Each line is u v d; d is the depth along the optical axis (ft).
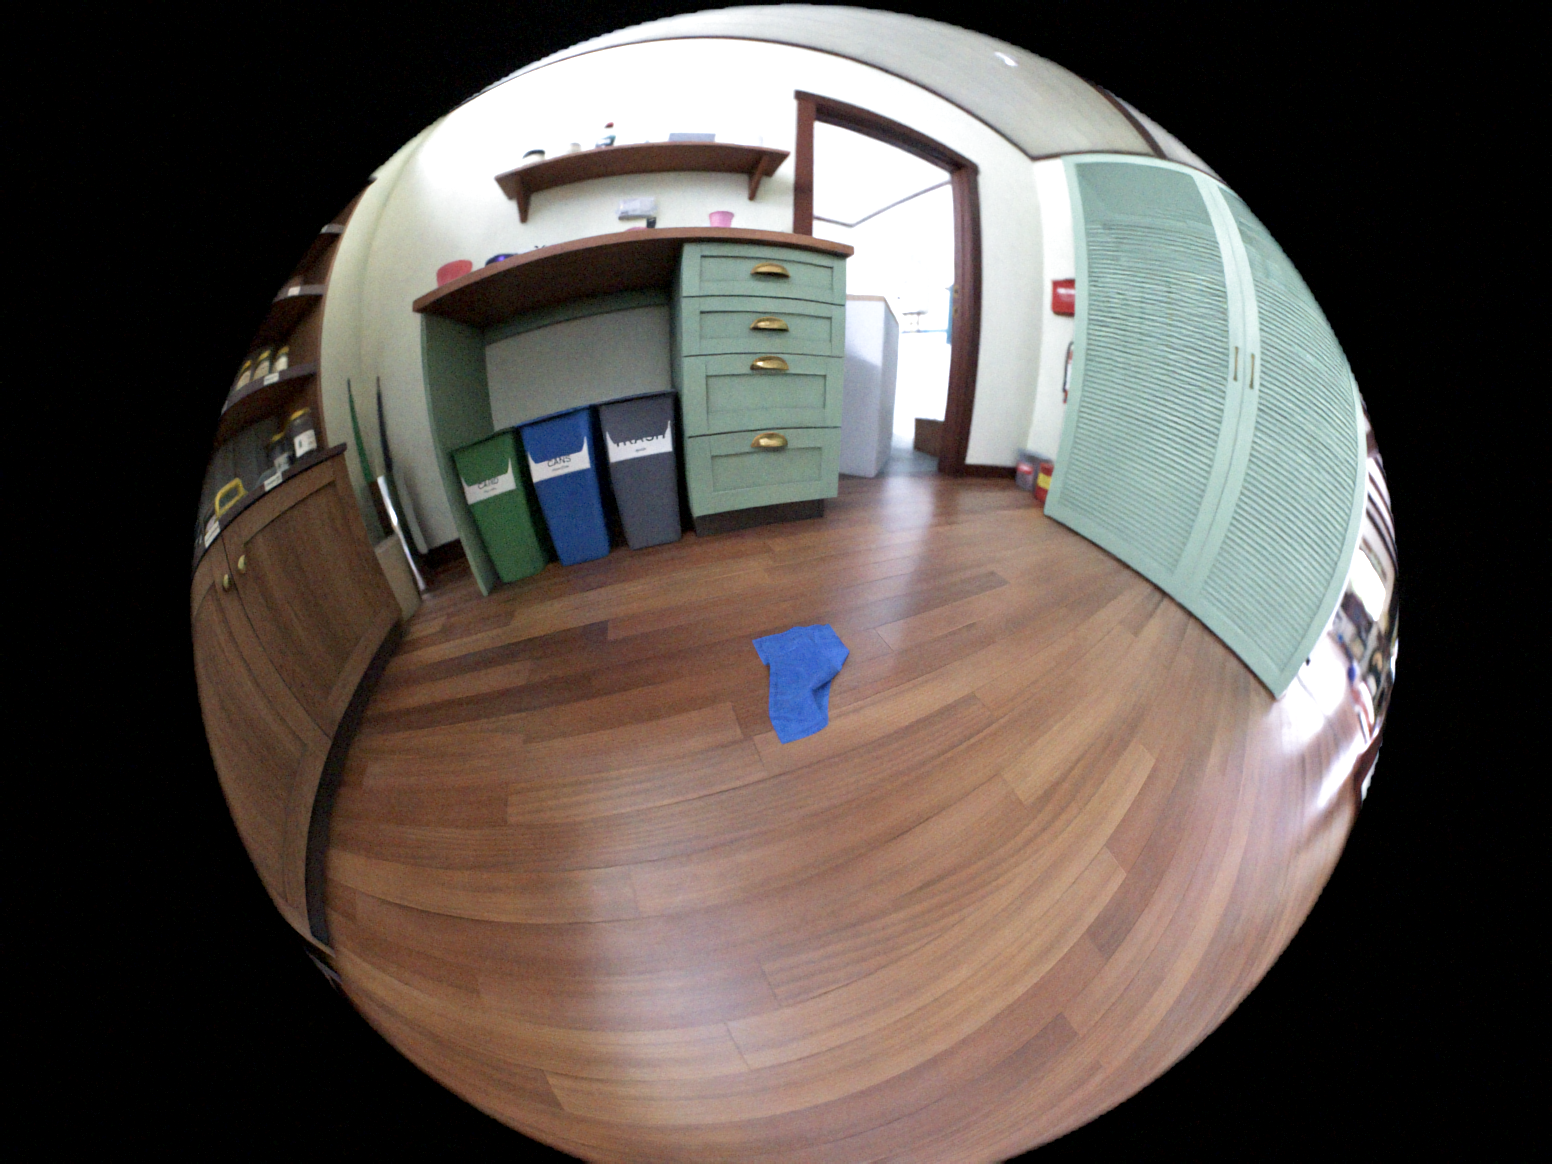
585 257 1.352
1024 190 2.099
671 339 2.845
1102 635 2.163
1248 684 1.317
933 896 0.921
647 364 3.120
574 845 1.015
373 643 1.348
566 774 1.296
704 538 3.335
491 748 1.302
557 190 1.104
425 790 0.937
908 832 1.175
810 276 2.047
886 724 1.654
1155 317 1.485
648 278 2.187
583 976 0.539
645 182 1.510
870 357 4.165
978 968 0.615
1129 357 2.386
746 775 1.419
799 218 2.403
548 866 0.898
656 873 0.994
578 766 1.346
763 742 1.569
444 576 2.826
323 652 0.738
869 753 1.518
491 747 1.307
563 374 2.744
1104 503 3.462
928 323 7.219
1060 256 2.936
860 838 1.170
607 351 2.822
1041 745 1.447
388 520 1.917
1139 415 2.456
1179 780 0.980
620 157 0.975
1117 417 2.802
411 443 2.073
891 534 3.484
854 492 4.580
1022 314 4.110
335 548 0.923
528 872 0.841
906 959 0.713
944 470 5.873
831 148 2.954
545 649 1.989
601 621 2.263
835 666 1.963
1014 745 1.476
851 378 4.460
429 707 1.388
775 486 3.137
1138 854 0.763
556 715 1.573
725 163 1.514
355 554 1.182
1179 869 0.559
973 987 0.549
